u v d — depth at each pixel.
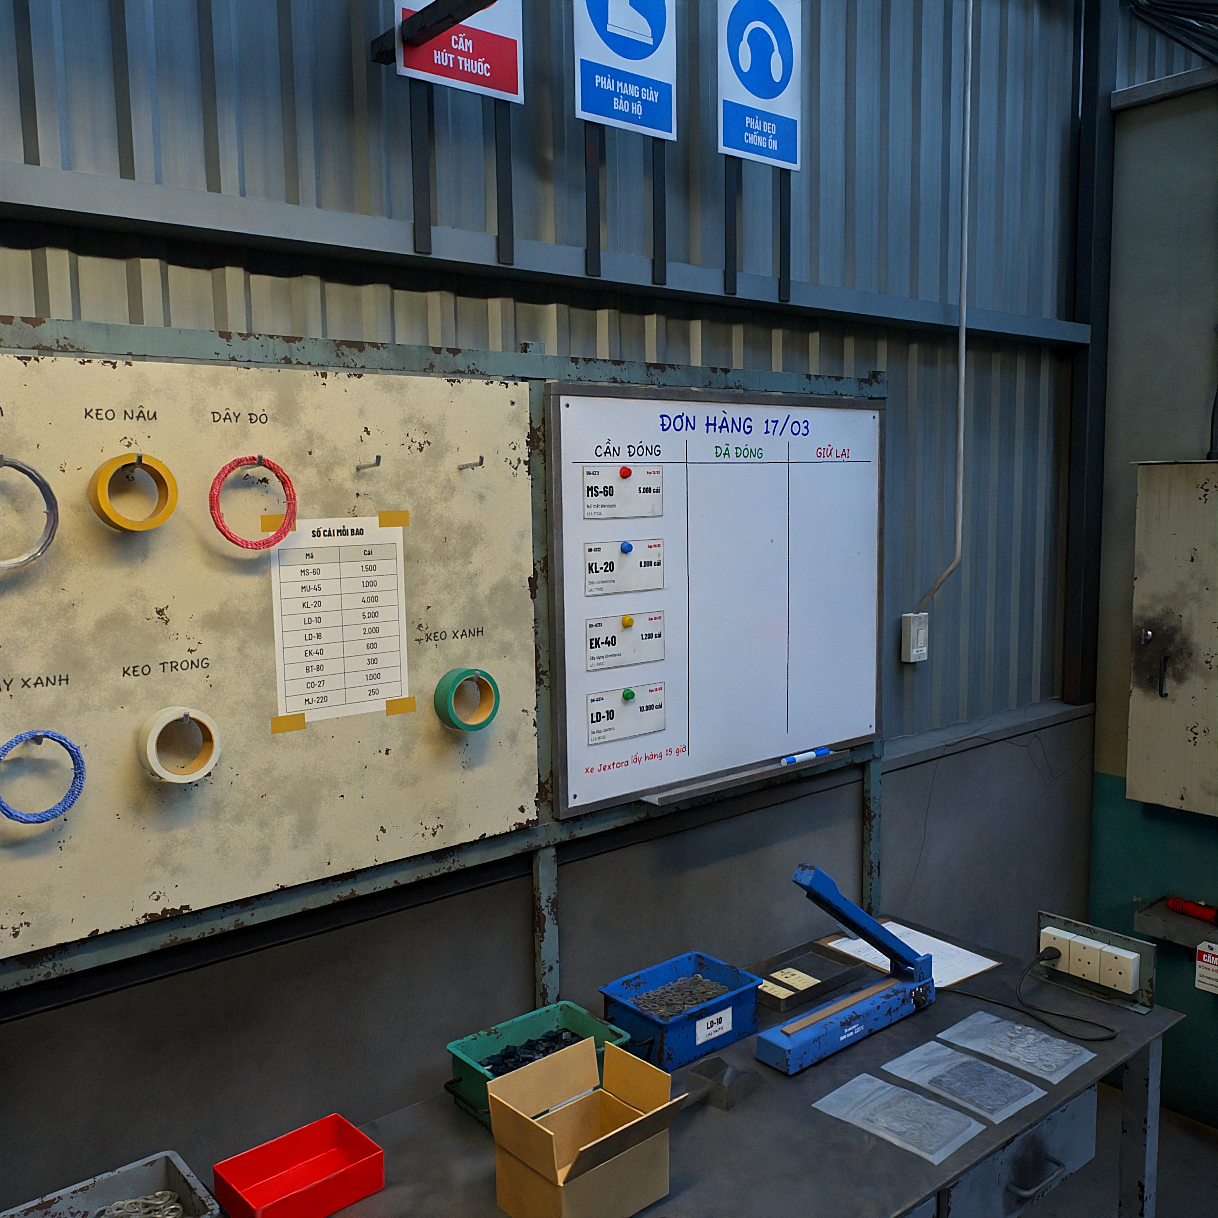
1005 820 3.072
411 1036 1.914
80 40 1.576
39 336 1.438
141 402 1.506
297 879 1.702
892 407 2.777
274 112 1.758
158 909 1.573
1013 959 2.419
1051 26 3.117
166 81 1.653
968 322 2.785
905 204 2.772
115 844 1.529
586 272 2.026
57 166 1.556
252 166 1.743
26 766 1.450
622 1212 1.579
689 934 2.324
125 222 1.554
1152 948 2.165
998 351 3.059
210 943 1.674
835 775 2.582
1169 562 2.927
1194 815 3.151
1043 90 3.119
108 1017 1.592
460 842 1.885
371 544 1.737
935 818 2.858
